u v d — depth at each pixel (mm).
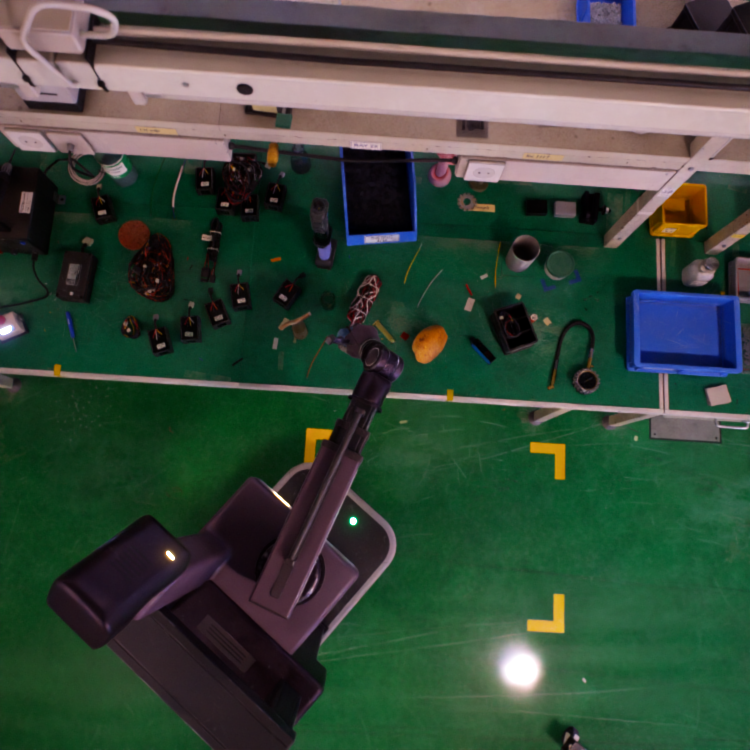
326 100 726
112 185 1920
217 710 1194
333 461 1373
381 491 2566
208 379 1822
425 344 1781
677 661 2478
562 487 2587
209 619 1471
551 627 2489
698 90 703
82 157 1934
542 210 1917
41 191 1810
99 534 2509
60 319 1842
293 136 1433
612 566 2536
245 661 1457
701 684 2466
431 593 2501
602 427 2635
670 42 756
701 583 2533
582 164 1479
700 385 1855
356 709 2418
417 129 1418
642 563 2541
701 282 1862
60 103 1376
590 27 757
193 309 1857
